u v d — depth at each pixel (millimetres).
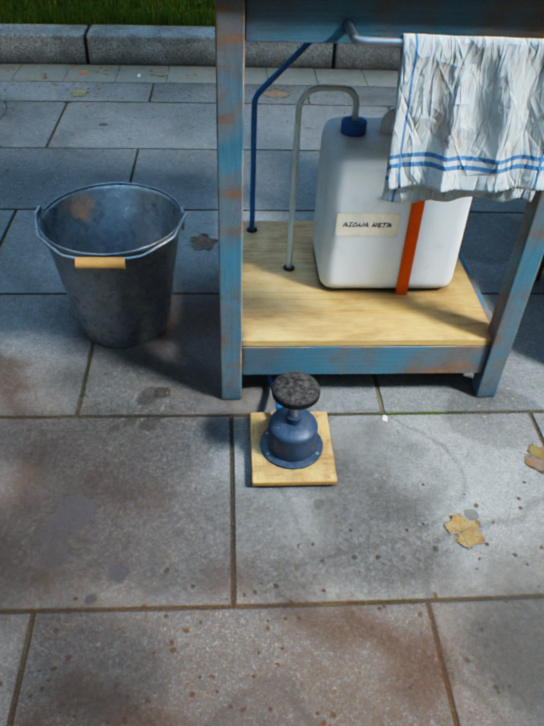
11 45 2718
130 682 928
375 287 1390
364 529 1133
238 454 1247
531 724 906
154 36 2732
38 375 1383
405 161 962
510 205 2009
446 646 985
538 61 877
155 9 3002
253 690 928
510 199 1023
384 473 1227
